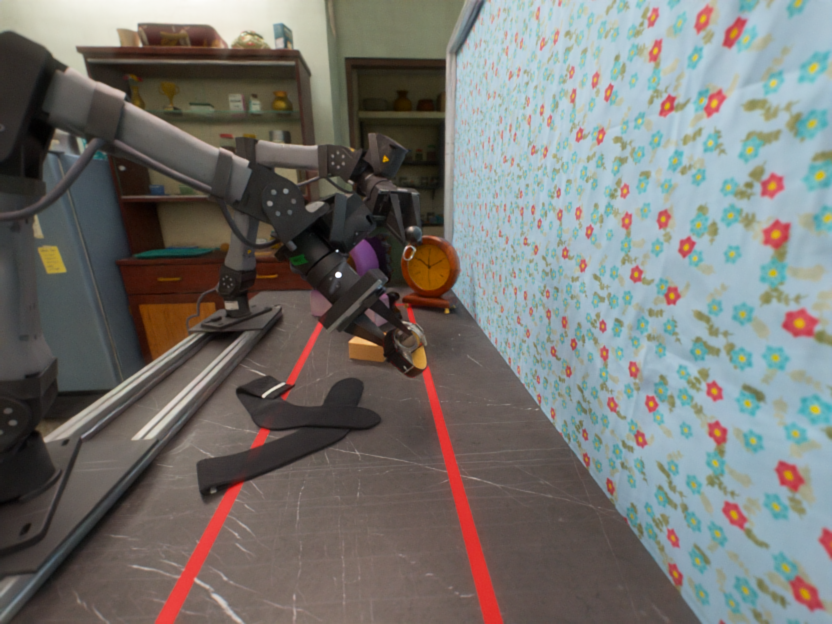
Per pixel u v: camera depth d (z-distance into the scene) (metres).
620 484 0.414
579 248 0.486
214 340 0.947
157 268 1.898
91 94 0.332
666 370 0.340
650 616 0.314
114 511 0.427
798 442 0.231
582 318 0.484
